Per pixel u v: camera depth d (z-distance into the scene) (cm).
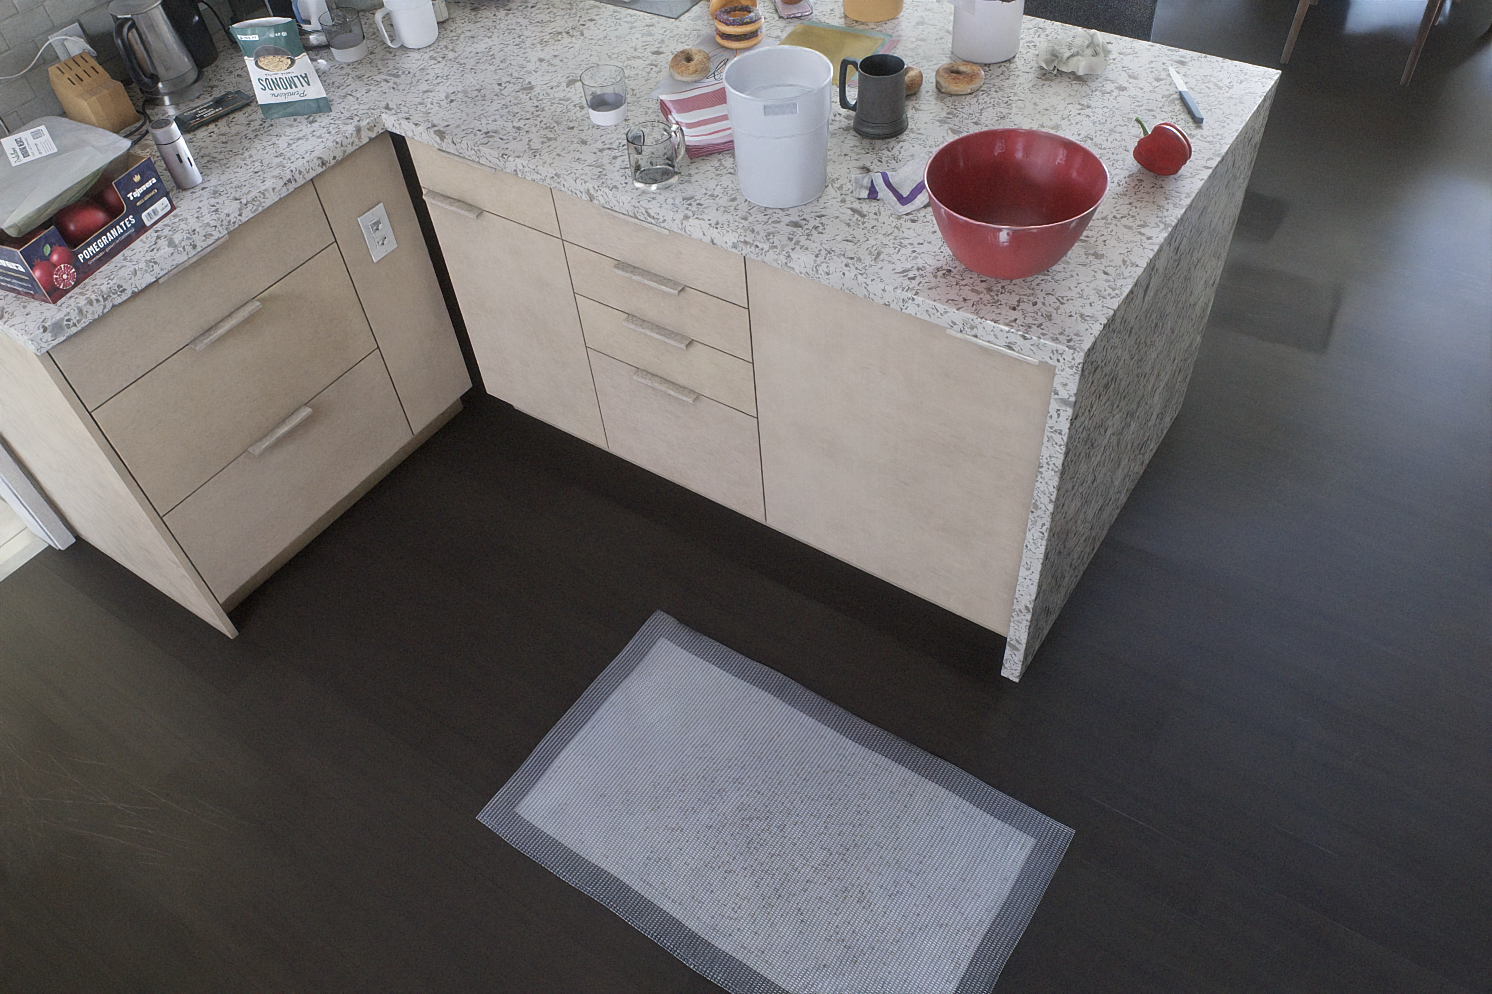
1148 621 247.5
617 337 244.4
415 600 265.2
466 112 233.4
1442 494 265.5
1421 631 241.1
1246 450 278.9
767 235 197.8
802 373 216.8
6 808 235.7
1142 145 198.2
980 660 243.7
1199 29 419.8
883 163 210.4
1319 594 249.2
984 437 199.7
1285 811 216.6
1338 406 286.8
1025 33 239.7
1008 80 227.3
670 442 259.9
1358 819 214.6
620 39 250.3
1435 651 237.7
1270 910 204.4
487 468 292.5
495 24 259.3
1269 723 229.2
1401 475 270.2
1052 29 240.1
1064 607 251.4
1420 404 285.3
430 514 283.1
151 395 219.5
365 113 236.0
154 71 238.8
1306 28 415.0
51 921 218.6
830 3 255.0
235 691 251.4
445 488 288.7
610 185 211.6
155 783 237.3
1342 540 258.6
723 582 262.6
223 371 231.2
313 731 243.2
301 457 257.4
